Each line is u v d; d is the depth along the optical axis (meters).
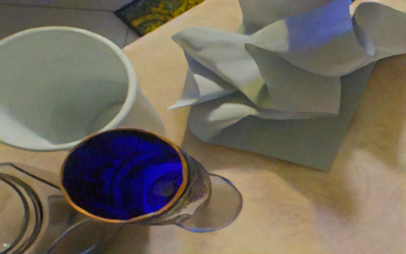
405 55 0.428
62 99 0.384
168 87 0.427
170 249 0.408
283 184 0.414
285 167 0.416
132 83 0.311
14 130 0.332
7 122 0.332
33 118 0.360
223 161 0.417
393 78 0.425
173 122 0.422
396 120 0.420
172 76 0.428
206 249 0.407
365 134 0.419
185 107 0.424
